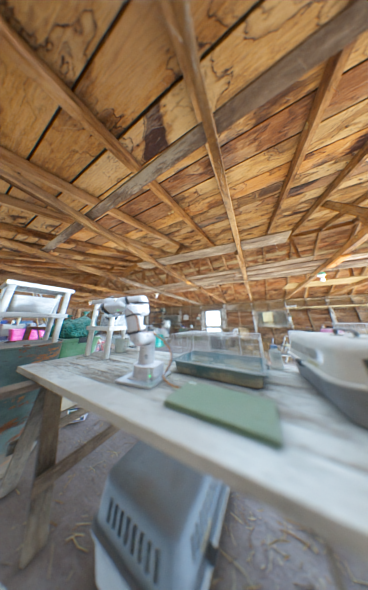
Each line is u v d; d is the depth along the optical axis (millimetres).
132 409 436
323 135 1086
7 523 600
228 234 3027
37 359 975
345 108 921
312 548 532
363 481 239
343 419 392
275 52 654
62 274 4561
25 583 462
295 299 5307
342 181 1538
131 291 4305
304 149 1086
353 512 200
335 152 1259
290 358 3289
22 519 612
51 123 811
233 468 261
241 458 279
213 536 471
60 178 1159
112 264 4291
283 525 594
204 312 6929
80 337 1583
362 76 777
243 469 259
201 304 7103
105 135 841
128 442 1003
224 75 706
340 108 918
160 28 557
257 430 330
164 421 384
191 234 2754
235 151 1126
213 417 376
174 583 355
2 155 882
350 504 209
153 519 423
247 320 5974
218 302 6777
